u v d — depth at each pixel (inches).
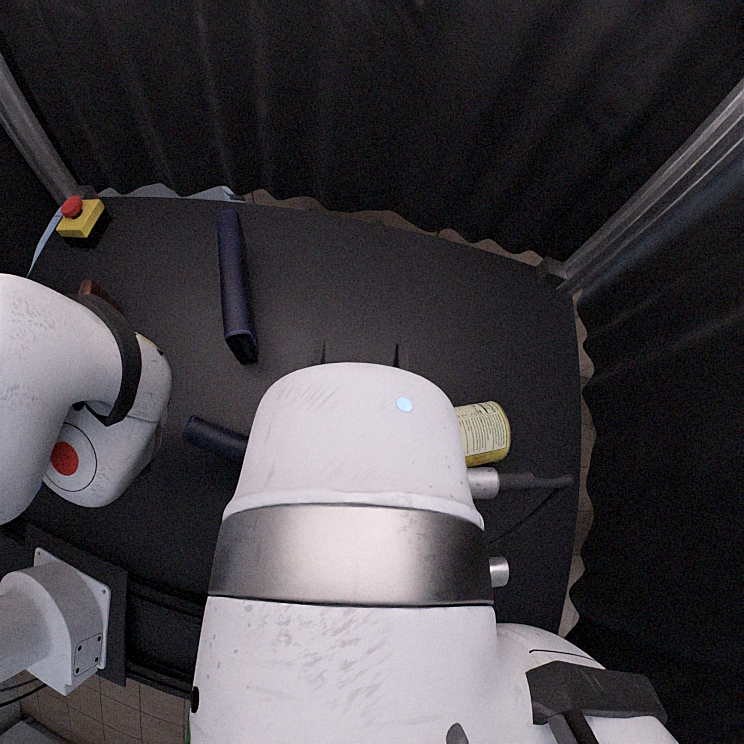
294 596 2.02
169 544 13.26
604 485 15.29
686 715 4.66
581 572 45.08
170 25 8.53
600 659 10.65
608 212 15.55
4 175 11.56
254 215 19.27
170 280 17.26
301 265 18.54
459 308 19.04
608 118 10.29
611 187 14.14
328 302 18.05
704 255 10.50
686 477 10.10
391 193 19.14
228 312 13.42
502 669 2.13
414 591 2.10
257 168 18.18
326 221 19.73
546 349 19.10
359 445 3.44
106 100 11.88
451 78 11.13
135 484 13.84
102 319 5.59
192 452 14.79
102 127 13.29
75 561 10.84
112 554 12.50
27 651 5.54
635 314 15.02
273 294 17.79
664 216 12.02
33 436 3.74
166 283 17.18
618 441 15.54
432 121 13.64
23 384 3.38
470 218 19.19
